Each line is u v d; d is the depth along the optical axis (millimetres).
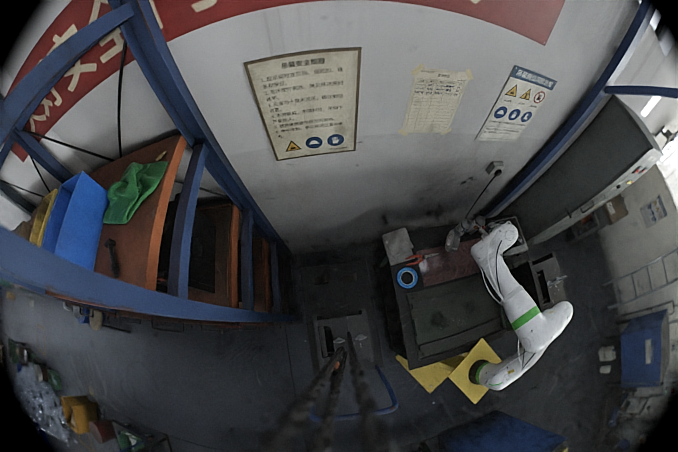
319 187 1088
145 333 1532
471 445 896
